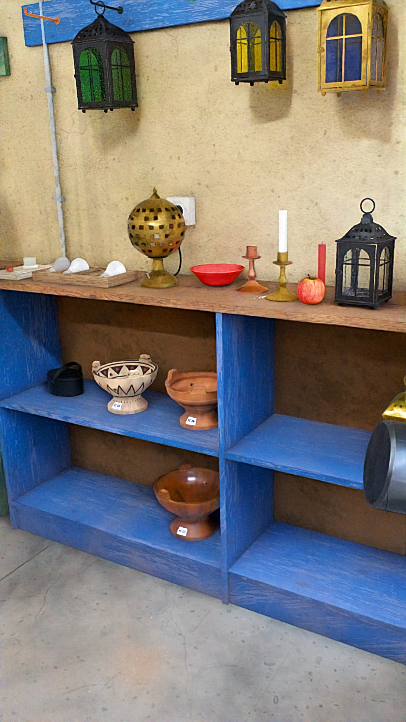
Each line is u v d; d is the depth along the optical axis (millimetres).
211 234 2071
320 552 2045
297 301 1723
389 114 1710
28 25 2185
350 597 1836
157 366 2182
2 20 2264
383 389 1908
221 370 1788
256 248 1829
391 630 1734
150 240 1879
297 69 1800
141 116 2087
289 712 1617
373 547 2062
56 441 2572
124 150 2153
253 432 1979
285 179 1900
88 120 2193
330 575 1933
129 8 1981
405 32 1641
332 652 1806
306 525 2169
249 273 1847
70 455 2654
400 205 1757
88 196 2277
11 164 2418
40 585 2124
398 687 1683
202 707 1639
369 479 868
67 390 2310
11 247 2530
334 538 2116
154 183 2128
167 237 2026
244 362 1889
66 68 2183
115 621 1950
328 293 1808
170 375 2058
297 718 1600
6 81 2326
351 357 1932
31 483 2484
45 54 2181
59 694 1692
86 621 1954
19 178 2416
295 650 1817
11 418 2354
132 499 2391
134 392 2123
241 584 1970
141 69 2042
